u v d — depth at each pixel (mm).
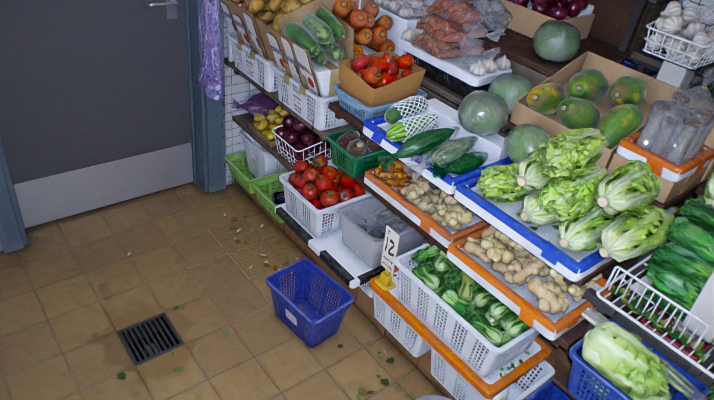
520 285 1741
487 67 2023
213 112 2871
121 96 2670
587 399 1421
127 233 2780
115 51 2545
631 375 1291
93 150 2722
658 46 1673
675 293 1380
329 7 2276
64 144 2619
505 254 1745
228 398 2099
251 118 2939
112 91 2631
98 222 2822
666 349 1382
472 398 1942
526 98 1919
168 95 2817
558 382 1486
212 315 2416
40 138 2538
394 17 2290
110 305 2396
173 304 2441
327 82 2156
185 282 2555
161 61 2704
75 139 2639
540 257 1524
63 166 2670
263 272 2666
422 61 2208
